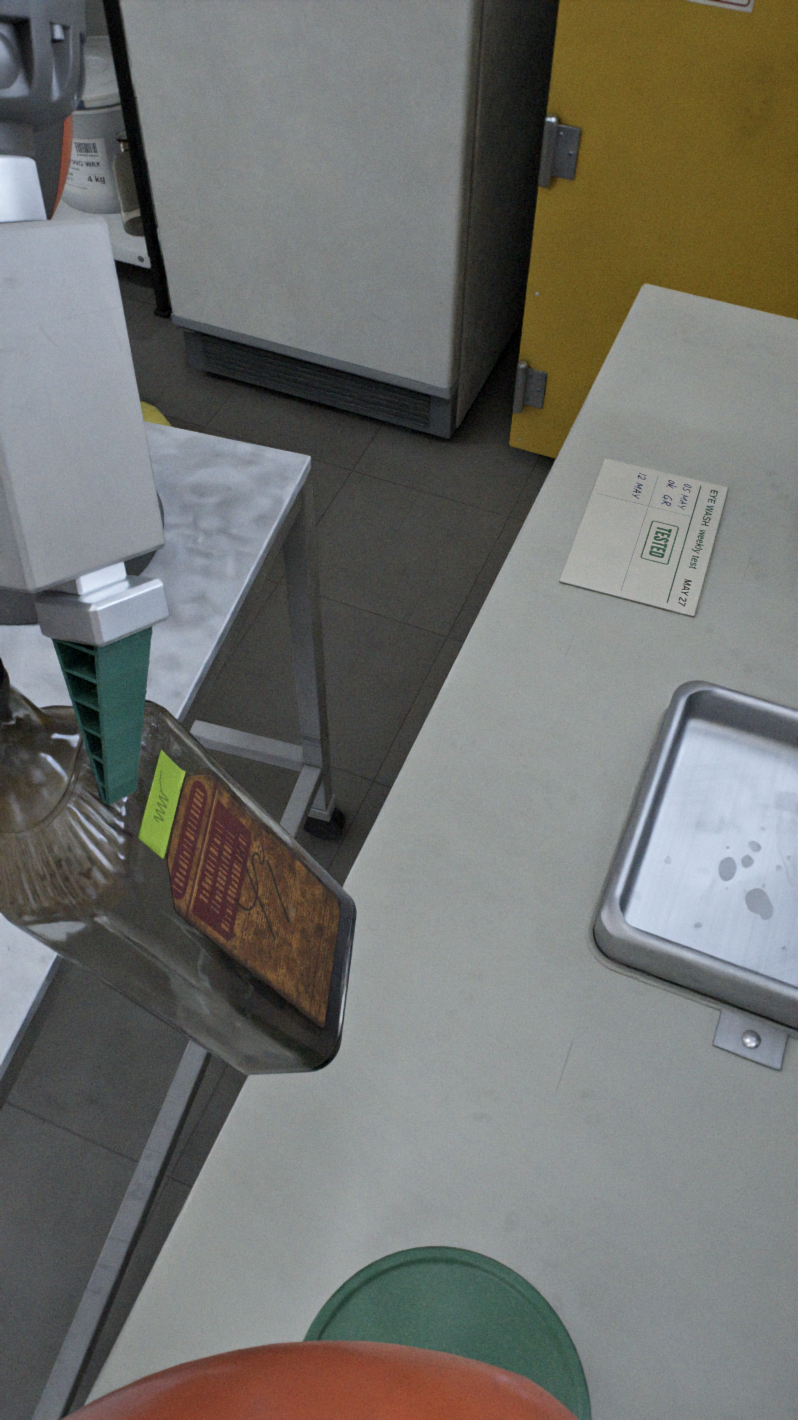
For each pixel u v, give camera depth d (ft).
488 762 2.569
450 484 7.432
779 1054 2.169
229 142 6.423
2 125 0.909
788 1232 1.990
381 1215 1.998
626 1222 1.996
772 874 2.393
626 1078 2.147
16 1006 2.741
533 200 7.554
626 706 2.668
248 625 6.692
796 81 5.140
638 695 2.688
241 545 3.665
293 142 6.269
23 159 0.941
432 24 5.511
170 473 3.862
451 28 5.490
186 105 6.353
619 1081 2.144
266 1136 2.075
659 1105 2.118
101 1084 5.083
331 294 6.934
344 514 7.254
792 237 5.666
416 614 6.760
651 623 2.822
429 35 5.555
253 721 6.280
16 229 0.882
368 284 6.775
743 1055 2.167
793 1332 1.898
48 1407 3.777
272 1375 0.436
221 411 7.836
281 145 6.311
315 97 6.023
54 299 0.918
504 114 6.368
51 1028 5.232
